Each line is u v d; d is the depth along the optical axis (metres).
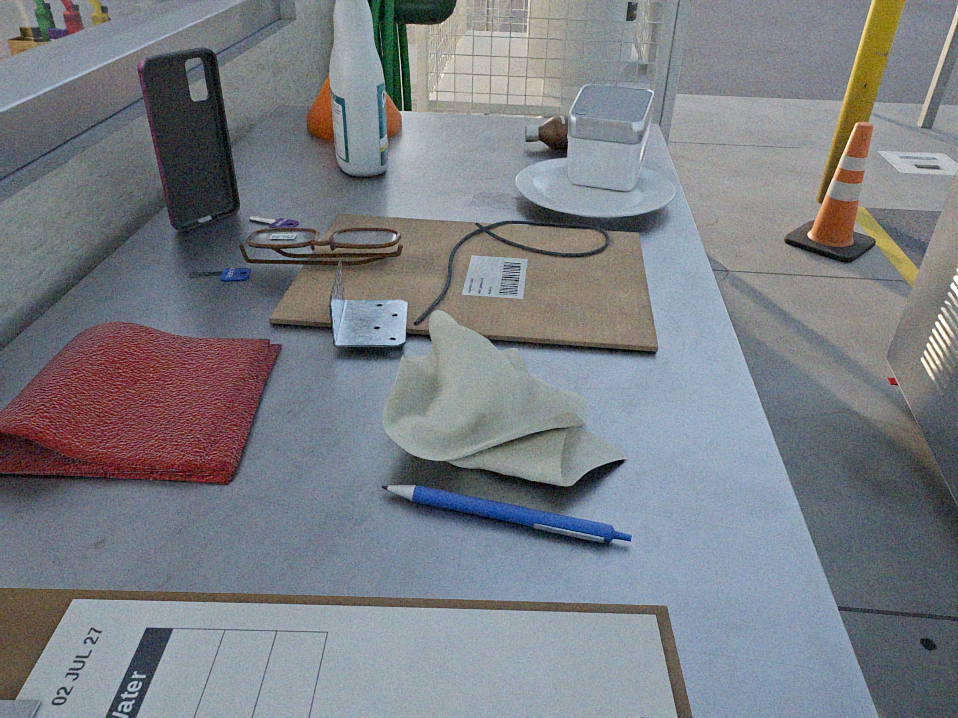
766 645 0.363
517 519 0.420
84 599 0.371
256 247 0.655
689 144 4.004
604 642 0.357
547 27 2.066
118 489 0.440
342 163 0.871
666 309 0.632
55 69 0.732
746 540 0.419
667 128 2.172
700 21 7.032
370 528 0.419
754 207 3.295
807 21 7.139
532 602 0.377
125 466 0.449
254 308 0.617
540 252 0.700
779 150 3.953
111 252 0.749
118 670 0.339
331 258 0.683
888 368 2.266
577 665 0.346
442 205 0.807
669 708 0.330
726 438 0.493
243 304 0.622
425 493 0.431
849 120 3.136
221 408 0.495
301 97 1.303
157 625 0.359
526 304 0.622
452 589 0.386
